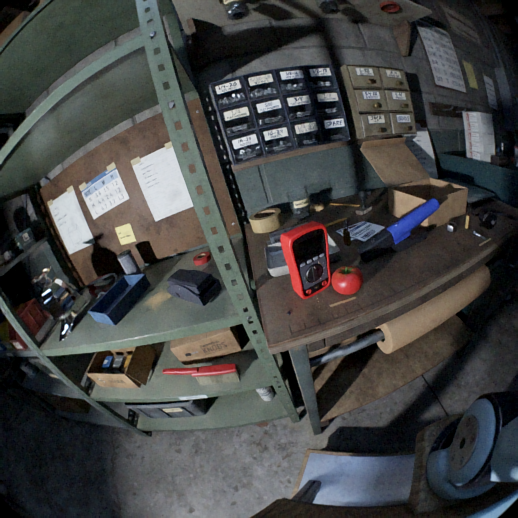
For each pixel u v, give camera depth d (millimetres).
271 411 809
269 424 858
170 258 867
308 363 424
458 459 78
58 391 629
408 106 540
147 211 762
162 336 473
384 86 508
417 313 428
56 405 778
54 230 712
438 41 465
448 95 640
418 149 746
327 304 364
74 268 812
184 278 542
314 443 712
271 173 783
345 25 500
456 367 718
